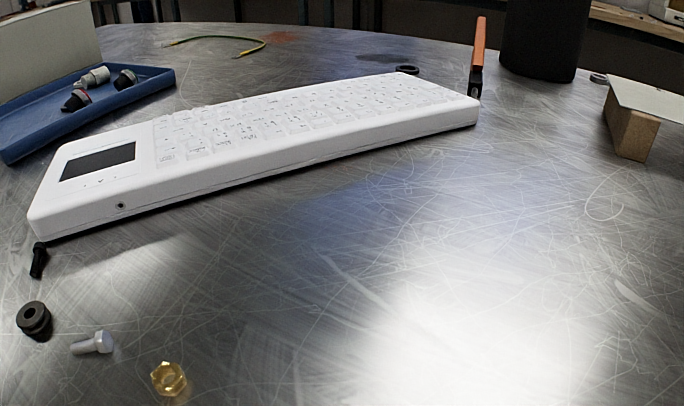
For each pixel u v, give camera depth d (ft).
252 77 1.517
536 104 1.307
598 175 0.901
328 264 0.652
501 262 0.651
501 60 1.699
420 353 0.507
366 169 0.908
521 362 0.485
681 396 0.402
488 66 1.703
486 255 0.667
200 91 1.396
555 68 1.499
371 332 0.537
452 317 0.557
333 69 1.589
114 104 1.257
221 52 1.921
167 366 0.455
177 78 1.561
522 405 0.432
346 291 0.602
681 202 0.802
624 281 0.598
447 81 1.478
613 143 1.051
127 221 0.740
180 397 0.440
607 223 0.737
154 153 0.835
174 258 0.655
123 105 1.297
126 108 1.287
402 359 0.499
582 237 0.701
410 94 1.104
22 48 1.516
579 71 1.770
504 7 4.596
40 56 1.627
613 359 0.472
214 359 0.492
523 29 1.476
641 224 0.732
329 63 1.670
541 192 0.833
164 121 1.004
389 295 0.595
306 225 0.737
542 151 1.001
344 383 0.470
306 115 0.973
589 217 0.755
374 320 0.555
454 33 7.205
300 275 0.630
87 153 0.874
